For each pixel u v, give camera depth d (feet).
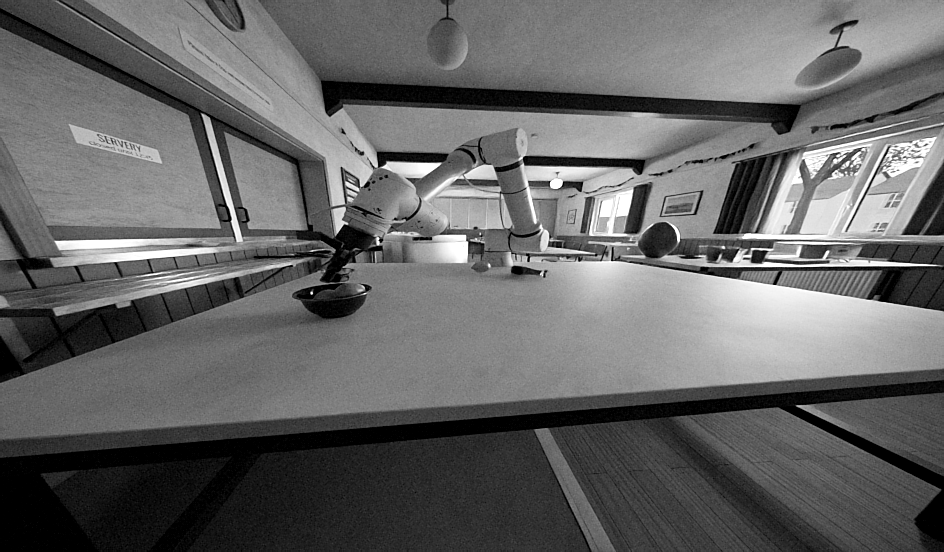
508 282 3.097
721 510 2.198
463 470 2.551
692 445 2.871
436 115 10.249
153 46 3.229
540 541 1.968
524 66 7.195
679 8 5.310
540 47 6.454
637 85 8.080
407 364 1.162
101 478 2.443
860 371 1.129
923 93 6.882
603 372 1.107
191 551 1.892
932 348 1.364
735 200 11.049
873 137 7.682
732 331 1.584
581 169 18.765
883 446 2.238
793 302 2.271
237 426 0.808
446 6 5.106
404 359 1.208
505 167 2.954
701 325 1.684
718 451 2.794
